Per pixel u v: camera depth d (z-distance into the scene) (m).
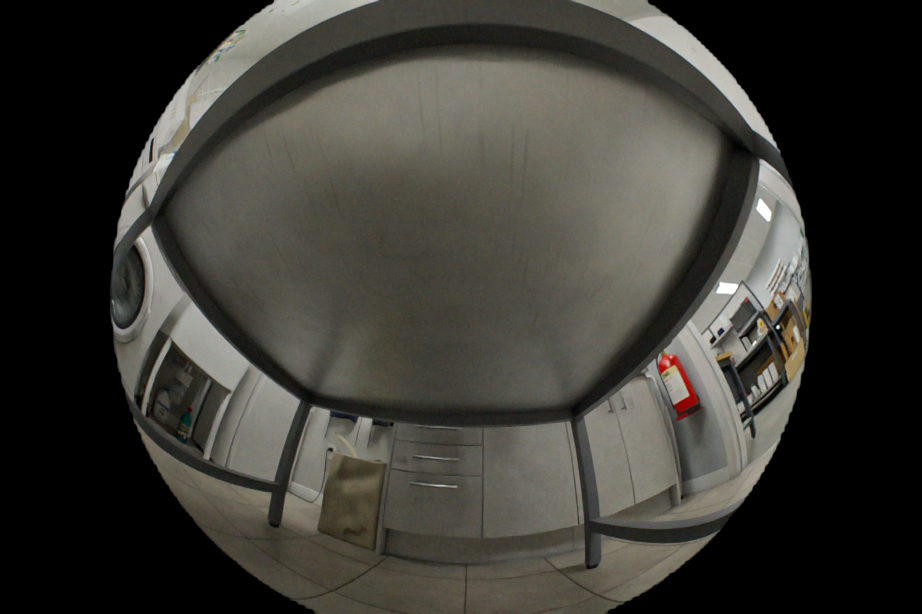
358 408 0.746
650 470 0.562
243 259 0.267
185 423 0.393
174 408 0.405
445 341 0.393
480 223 0.232
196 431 0.504
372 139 0.167
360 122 0.154
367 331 0.385
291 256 0.266
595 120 0.140
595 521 0.344
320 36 0.060
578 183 0.189
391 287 0.304
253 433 0.733
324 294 0.320
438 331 0.372
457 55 0.112
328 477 0.670
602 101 0.125
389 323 0.363
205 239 0.228
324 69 0.098
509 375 0.487
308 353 0.480
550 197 0.204
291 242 0.249
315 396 0.771
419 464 0.748
